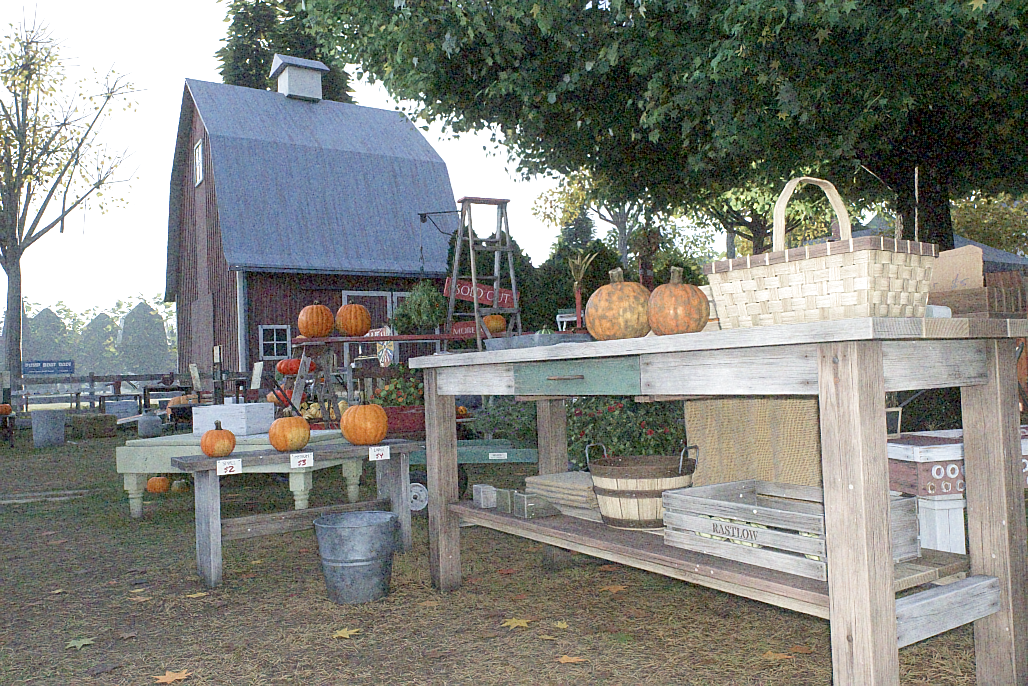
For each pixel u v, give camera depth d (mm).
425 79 7691
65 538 3974
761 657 1995
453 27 7071
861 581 1377
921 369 1519
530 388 2247
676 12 6254
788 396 2260
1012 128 7481
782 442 2276
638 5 5829
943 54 5500
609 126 8367
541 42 8422
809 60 5680
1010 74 5279
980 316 1557
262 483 5872
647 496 2112
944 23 4789
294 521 3193
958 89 6155
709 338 1626
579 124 7565
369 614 2488
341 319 6914
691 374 1722
